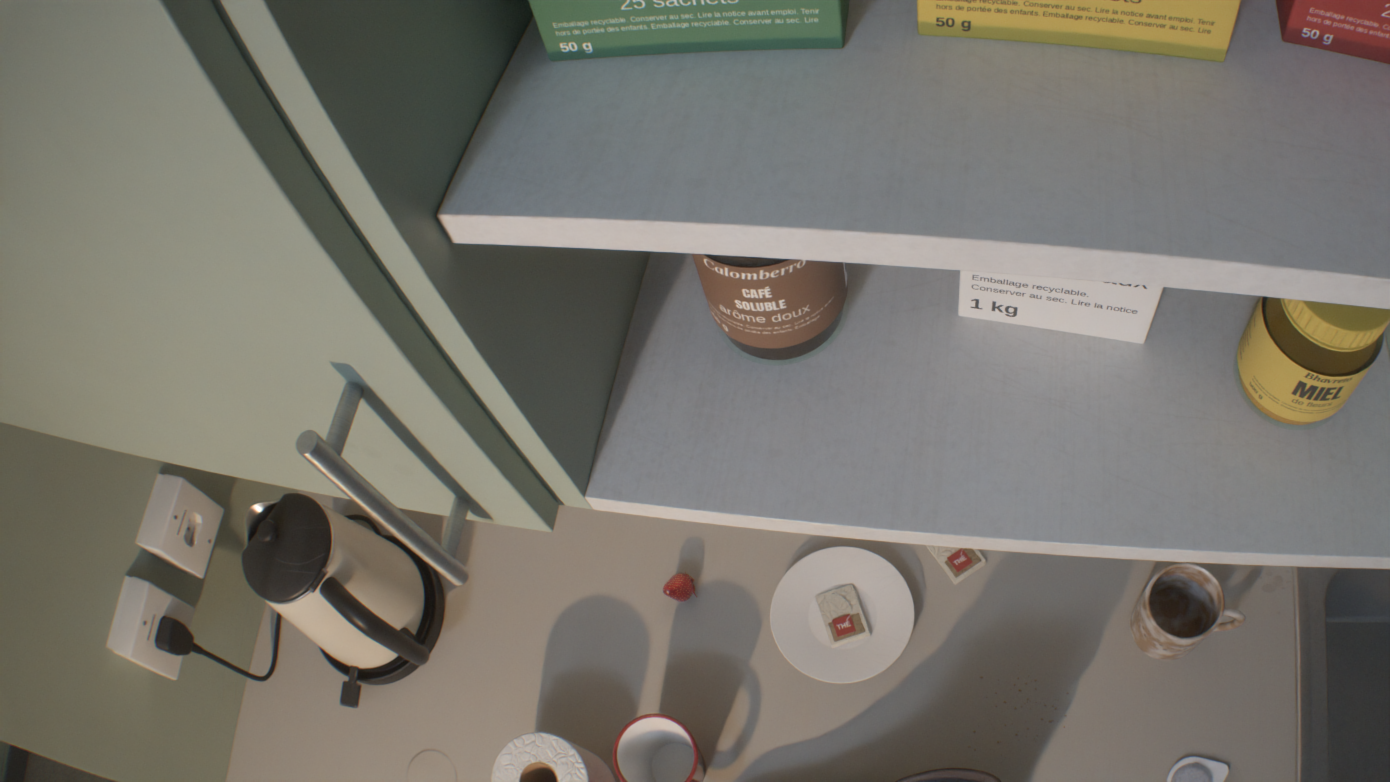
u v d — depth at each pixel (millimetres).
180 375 413
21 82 221
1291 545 502
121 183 271
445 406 401
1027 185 341
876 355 567
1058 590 1032
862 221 334
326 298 328
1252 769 922
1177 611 1007
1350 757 1074
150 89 228
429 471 472
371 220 313
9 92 225
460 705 965
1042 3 361
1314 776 910
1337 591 1097
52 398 485
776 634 994
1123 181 342
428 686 974
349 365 376
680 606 1028
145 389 438
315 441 357
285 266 311
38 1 191
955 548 1053
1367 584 1076
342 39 266
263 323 352
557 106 369
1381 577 1057
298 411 429
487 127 365
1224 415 543
